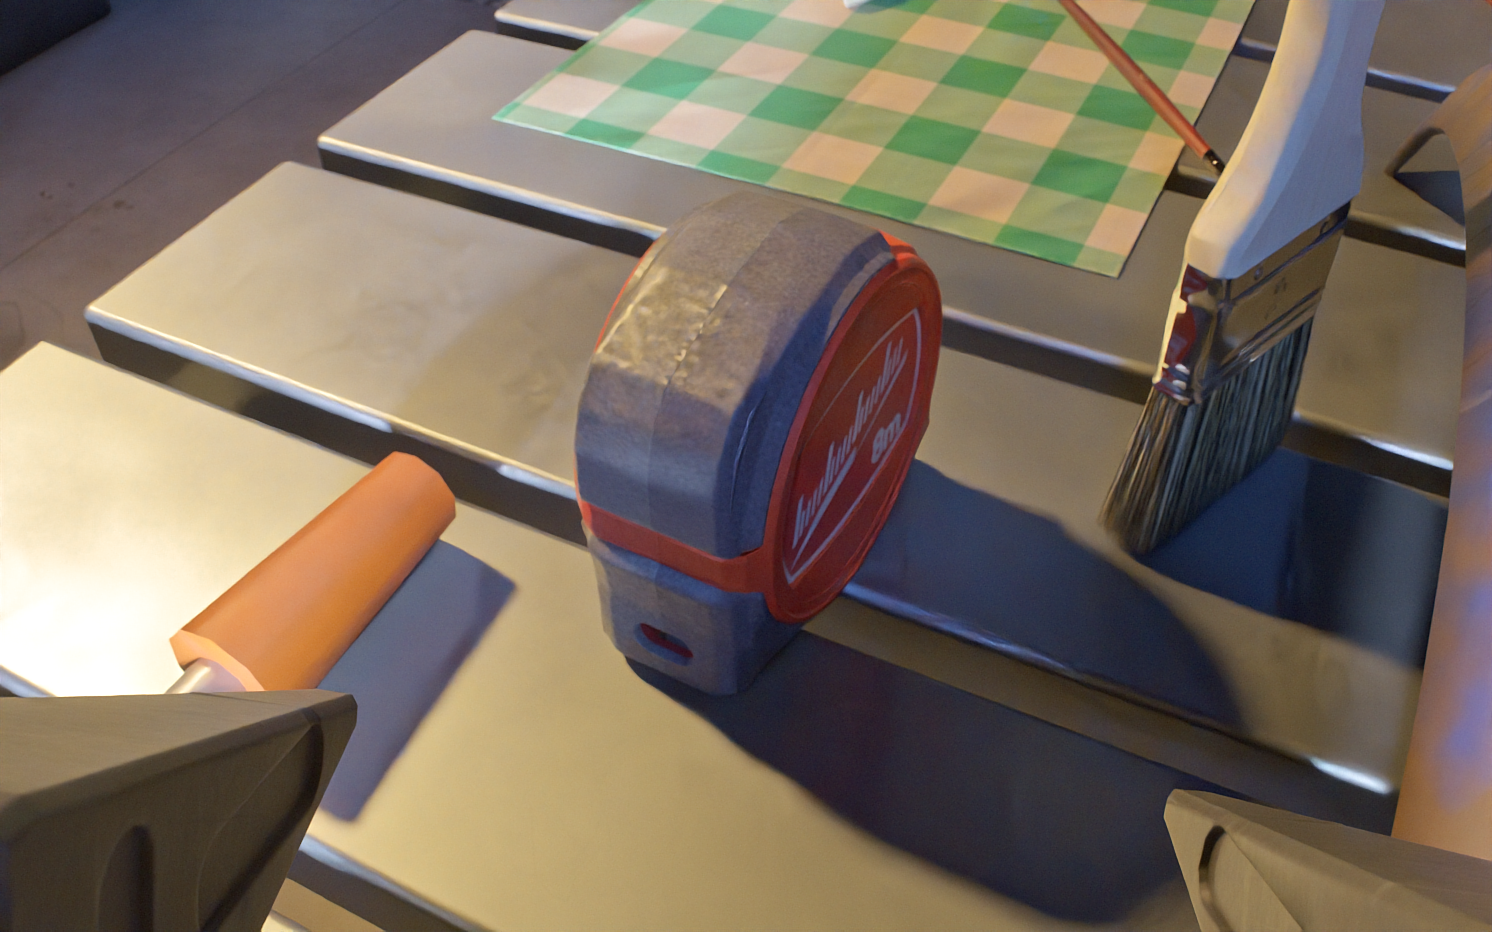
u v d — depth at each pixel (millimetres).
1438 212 380
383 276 364
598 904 229
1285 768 252
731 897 230
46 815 60
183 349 345
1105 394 324
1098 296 351
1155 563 283
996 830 238
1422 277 356
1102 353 335
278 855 97
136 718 86
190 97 2072
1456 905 73
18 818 58
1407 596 275
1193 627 270
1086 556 285
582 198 390
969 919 226
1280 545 286
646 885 232
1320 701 256
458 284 360
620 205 387
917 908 227
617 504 231
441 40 2186
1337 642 267
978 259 364
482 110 429
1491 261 214
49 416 325
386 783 247
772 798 244
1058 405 320
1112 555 285
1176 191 403
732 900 229
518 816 242
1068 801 242
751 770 248
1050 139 408
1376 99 429
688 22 471
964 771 247
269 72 2124
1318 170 235
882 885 231
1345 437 315
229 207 392
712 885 231
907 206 382
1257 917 97
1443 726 166
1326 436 317
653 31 466
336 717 109
